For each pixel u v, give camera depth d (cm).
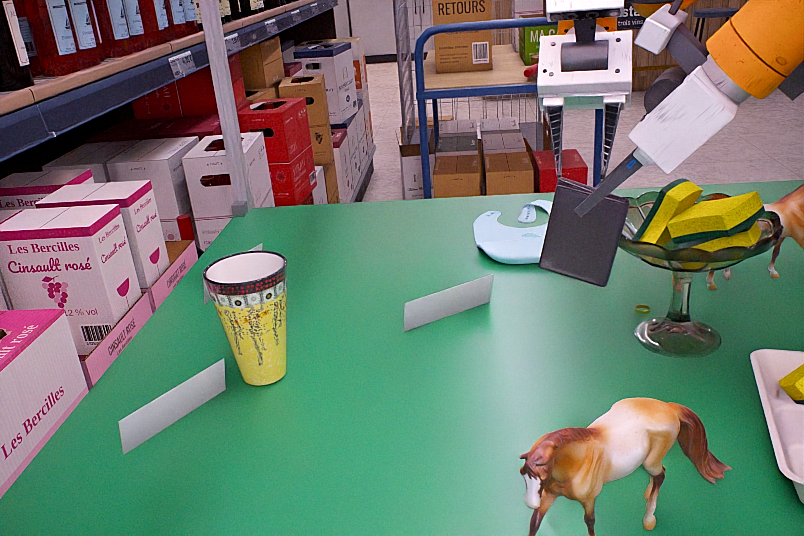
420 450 76.6
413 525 66.7
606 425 58.6
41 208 119.1
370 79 772.5
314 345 99.3
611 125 86.7
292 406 86.1
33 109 117.7
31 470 78.6
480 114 568.3
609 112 86.2
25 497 74.5
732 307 100.0
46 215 115.2
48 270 111.9
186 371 95.6
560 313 102.3
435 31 217.9
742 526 63.4
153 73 163.1
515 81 227.0
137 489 74.3
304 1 324.3
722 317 97.6
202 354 99.5
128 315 118.1
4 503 73.9
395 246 130.6
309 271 123.2
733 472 69.8
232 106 146.9
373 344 98.3
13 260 111.6
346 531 66.6
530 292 109.2
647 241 88.0
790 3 59.0
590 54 86.1
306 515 68.9
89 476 76.9
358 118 374.7
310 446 78.7
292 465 76.0
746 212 78.9
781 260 112.6
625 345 93.0
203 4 138.3
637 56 593.7
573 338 95.6
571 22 90.6
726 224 78.1
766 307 99.2
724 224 78.1
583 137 478.1
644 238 88.2
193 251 146.8
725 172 387.0
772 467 69.9
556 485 57.5
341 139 320.8
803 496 63.9
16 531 69.9
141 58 158.5
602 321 99.2
